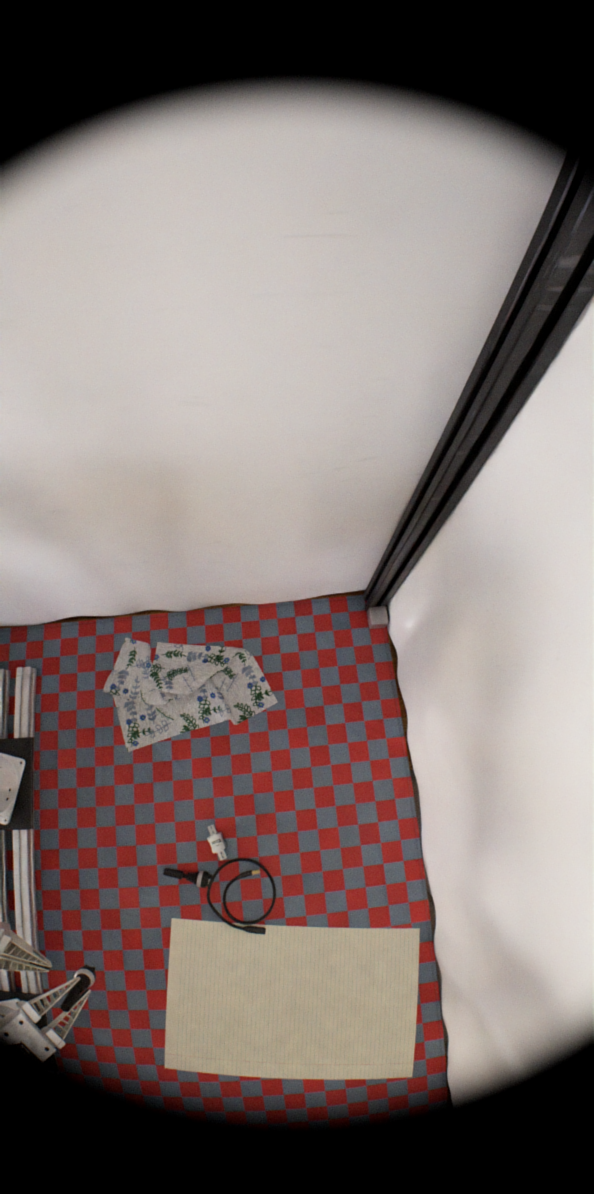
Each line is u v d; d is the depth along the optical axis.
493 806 0.554
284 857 0.858
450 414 0.473
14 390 0.366
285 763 0.910
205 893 0.836
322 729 0.930
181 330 0.338
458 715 0.643
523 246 0.291
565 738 0.387
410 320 0.350
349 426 0.469
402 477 0.584
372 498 0.626
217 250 0.278
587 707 0.352
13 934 0.552
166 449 0.478
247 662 0.967
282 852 0.860
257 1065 0.739
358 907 0.831
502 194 0.253
